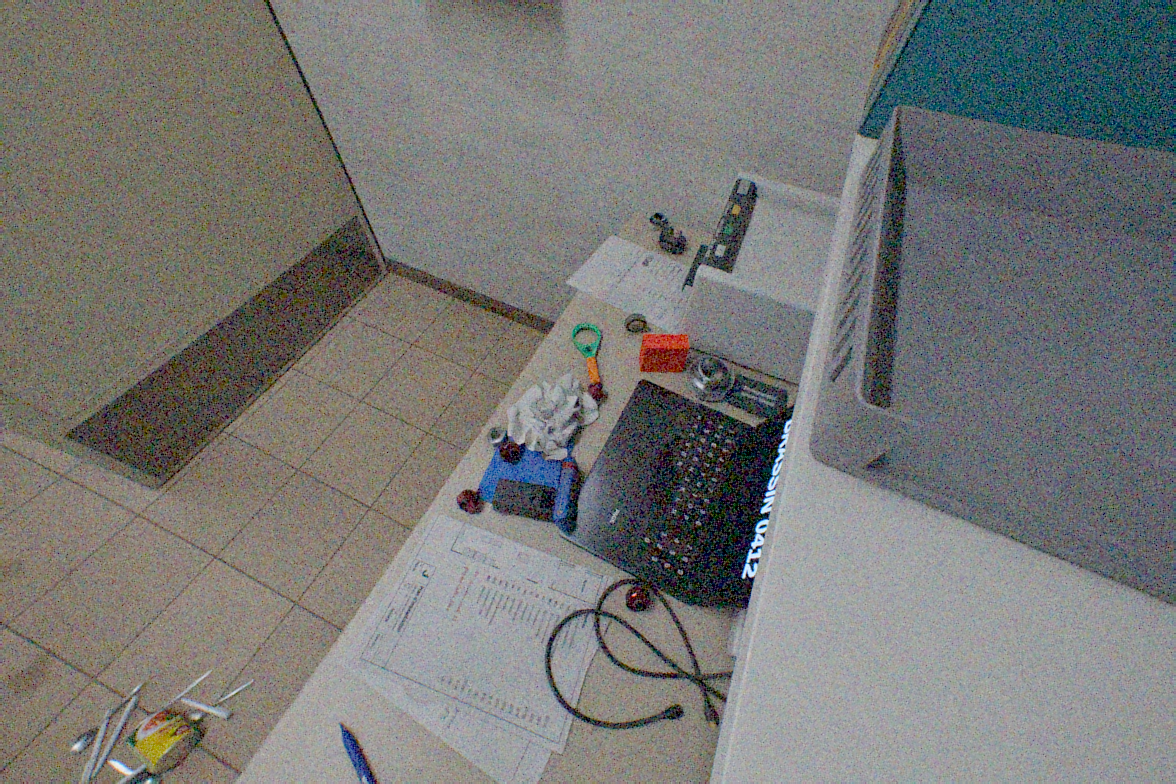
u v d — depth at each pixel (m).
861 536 0.239
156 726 1.060
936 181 0.424
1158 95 0.396
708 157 1.062
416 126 1.362
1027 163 0.390
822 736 0.189
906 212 0.409
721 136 1.014
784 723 0.191
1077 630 0.220
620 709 0.575
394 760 0.537
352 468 1.503
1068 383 0.302
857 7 0.772
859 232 0.345
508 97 1.163
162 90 1.119
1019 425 0.281
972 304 0.342
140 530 1.361
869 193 0.366
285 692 1.155
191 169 1.217
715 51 0.899
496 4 1.009
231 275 1.398
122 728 1.113
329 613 1.257
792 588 0.222
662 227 1.136
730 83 0.929
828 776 0.182
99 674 1.168
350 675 0.580
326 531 1.382
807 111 0.909
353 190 1.714
